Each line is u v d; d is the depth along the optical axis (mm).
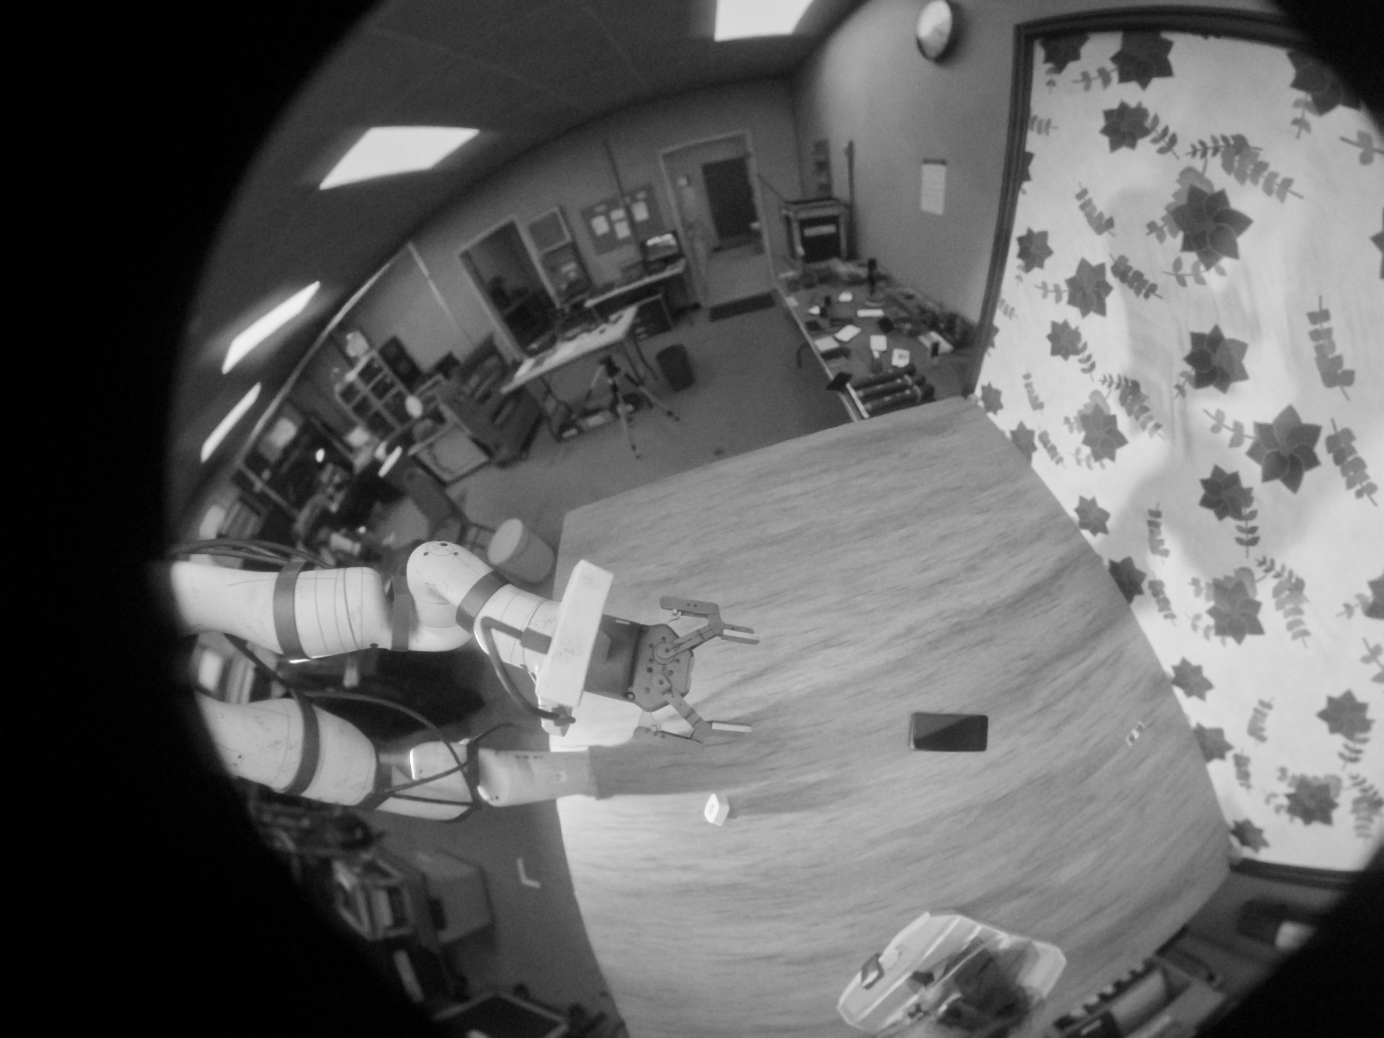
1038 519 671
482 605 176
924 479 768
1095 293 420
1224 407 262
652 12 492
